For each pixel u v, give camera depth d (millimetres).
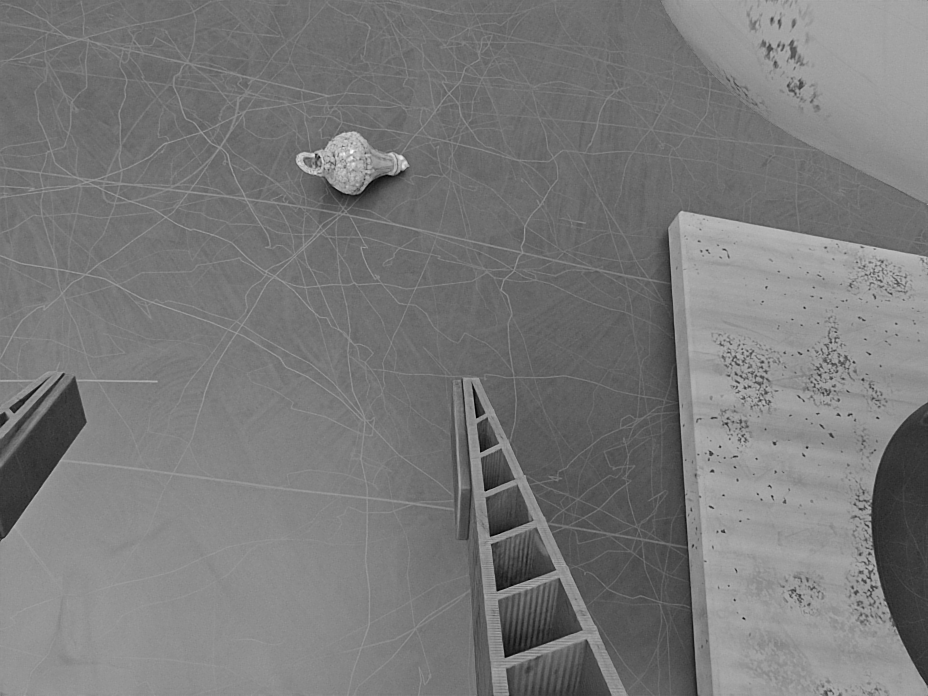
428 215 303
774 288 298
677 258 303
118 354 253
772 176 348
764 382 276
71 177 282
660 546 253
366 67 336
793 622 235
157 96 308
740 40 119
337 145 284
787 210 339
